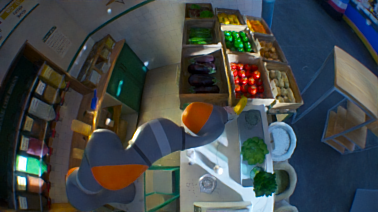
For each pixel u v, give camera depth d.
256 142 0.510
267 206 0.534
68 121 1.244
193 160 0.756
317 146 1.212
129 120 2.031
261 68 0.972
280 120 1.370
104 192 0.546
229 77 0.947
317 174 1.080
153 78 2.374
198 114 0.476
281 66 1.036
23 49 0.486
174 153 1.742
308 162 1.189
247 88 0.914
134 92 1.989
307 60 1.669
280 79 1.026
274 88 0.872
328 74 1.461
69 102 1.280
